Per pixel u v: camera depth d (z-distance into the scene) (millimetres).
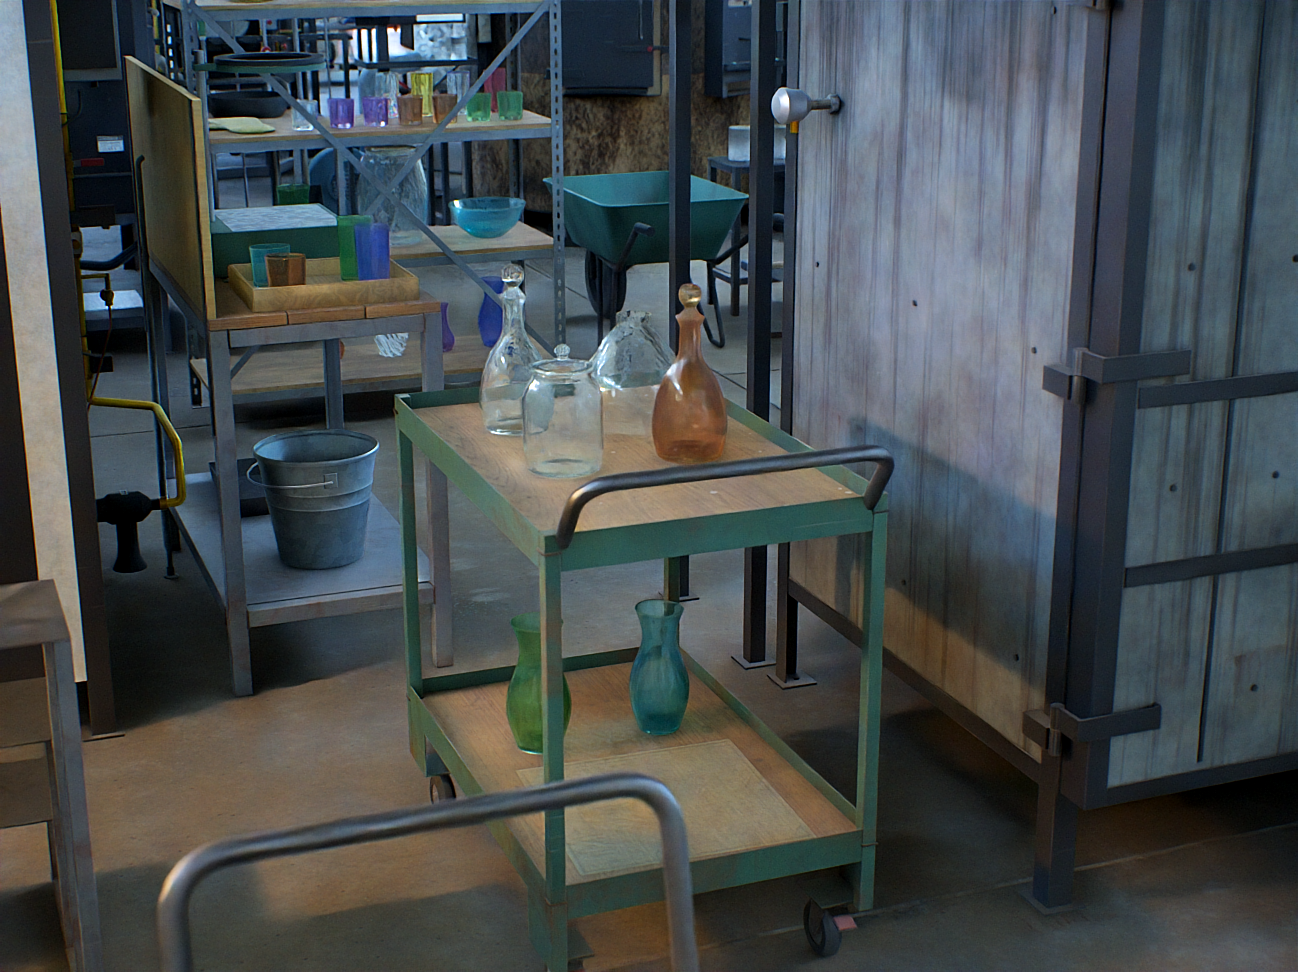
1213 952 3269
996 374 3366
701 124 9777
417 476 5893
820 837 3090
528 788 1767
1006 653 3440
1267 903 3425
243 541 4696
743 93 9753
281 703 4267
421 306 4204
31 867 3559
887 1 3580
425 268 9058
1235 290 3079
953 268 3463
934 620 3675
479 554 5209
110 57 4566
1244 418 3157
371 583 4413
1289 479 3227
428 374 4251
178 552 5230
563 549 2783
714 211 7199
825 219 3917
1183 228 3010
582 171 9774
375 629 4688
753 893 3462
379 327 4182
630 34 9446
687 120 4531
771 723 4160
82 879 2715
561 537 2762
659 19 9499
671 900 1817
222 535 4194
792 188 4032
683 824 1816
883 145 3655
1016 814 3753
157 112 4416
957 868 3548
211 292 4029
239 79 8167
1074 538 3191
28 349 3830
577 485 3097
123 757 4006
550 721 2854
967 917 3381
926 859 3581
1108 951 3272
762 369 4265
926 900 3441
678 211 4586
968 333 3440
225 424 4118
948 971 3213
